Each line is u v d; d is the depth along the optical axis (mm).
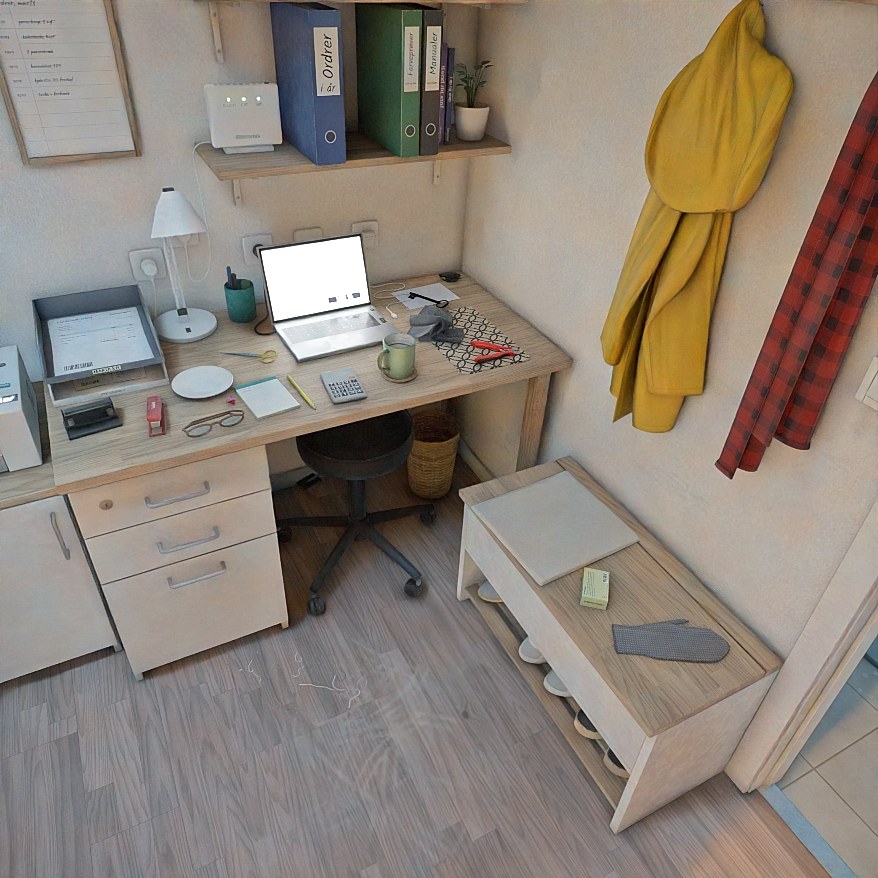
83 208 1728
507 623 2081
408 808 1635
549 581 1621
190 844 1550
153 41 1606
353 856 1546
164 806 1612
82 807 1602
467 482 2594
